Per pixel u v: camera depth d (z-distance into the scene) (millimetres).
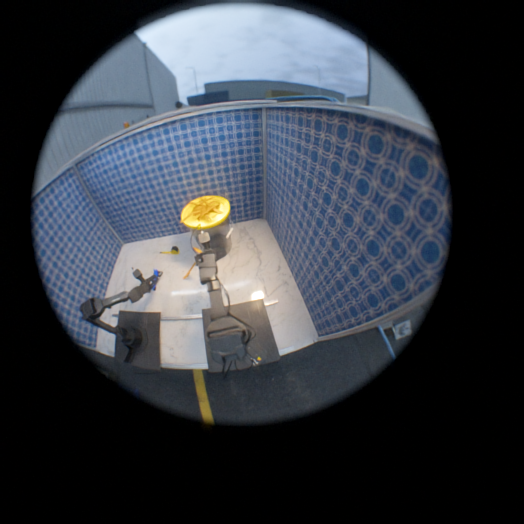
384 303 220
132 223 1099
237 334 308
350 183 332
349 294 368
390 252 221
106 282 830
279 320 680
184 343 591
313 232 581
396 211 201
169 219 1165
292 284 845
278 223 1024
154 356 485
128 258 1075
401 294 173
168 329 649
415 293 135
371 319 253
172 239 1239
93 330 481
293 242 813
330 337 435
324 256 516
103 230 953
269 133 820
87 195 790
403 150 153
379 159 219
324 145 397
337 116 299
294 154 605
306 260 678
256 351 508
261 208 1294
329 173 412
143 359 454
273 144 807
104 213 958
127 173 831
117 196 909
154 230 1202
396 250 204
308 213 599
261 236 1193
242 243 1154
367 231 295
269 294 814
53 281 329
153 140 755
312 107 369
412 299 136
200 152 886
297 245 764
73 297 447
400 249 193
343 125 291
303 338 575
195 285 893
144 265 1021
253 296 815
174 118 697
